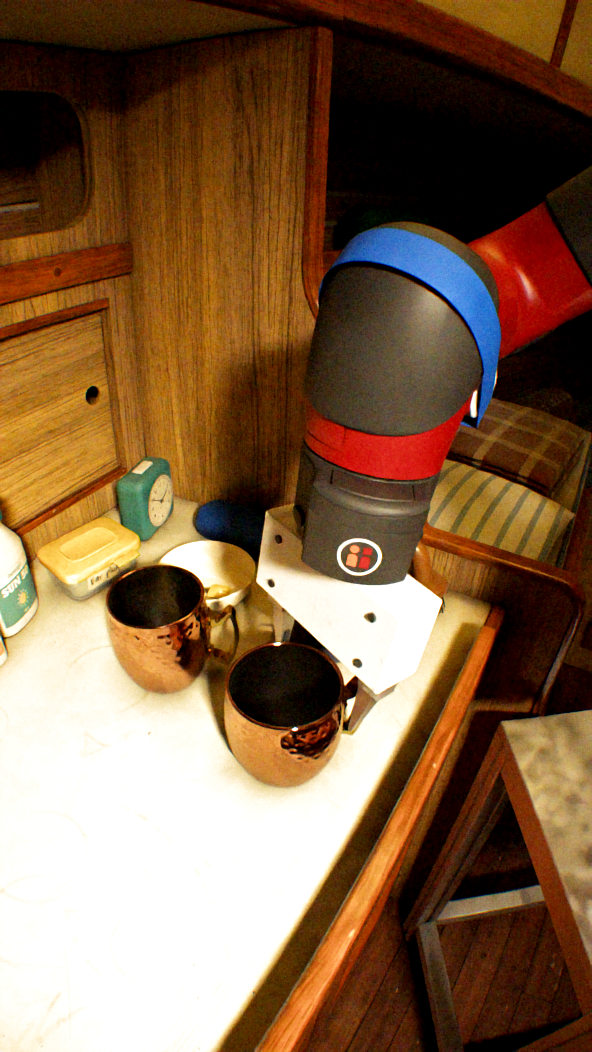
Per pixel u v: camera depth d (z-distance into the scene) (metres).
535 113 0.754
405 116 0.989
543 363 1.756
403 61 0.536
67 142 0.606
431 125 1.052
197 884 0.371
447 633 0.601
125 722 0.489
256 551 0.674
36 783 0.428
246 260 0.583
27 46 0.415
